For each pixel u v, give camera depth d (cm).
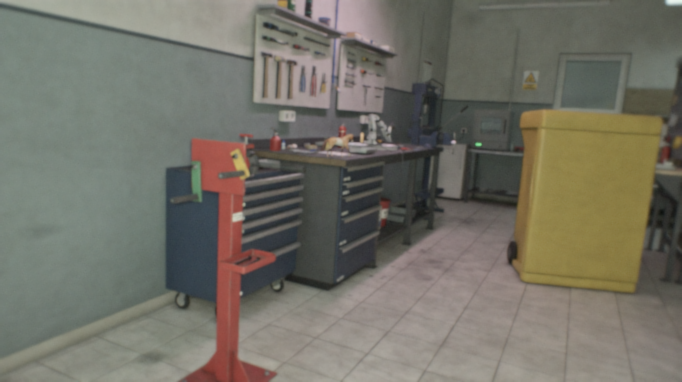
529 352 252.9
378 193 366.4
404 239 453.3
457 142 768.9
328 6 408.0
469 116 755.6
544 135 347.2
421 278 359.8
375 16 497.2
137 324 256.5
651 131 337.7
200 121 288.9
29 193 203.3
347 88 452.5
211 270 257.4
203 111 290.1
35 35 197.2
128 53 237.9
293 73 366.5
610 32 657.7
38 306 213.3
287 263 304.2
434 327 276.1
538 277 361.7
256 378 210.5
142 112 250.1
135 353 226.9
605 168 345.0
